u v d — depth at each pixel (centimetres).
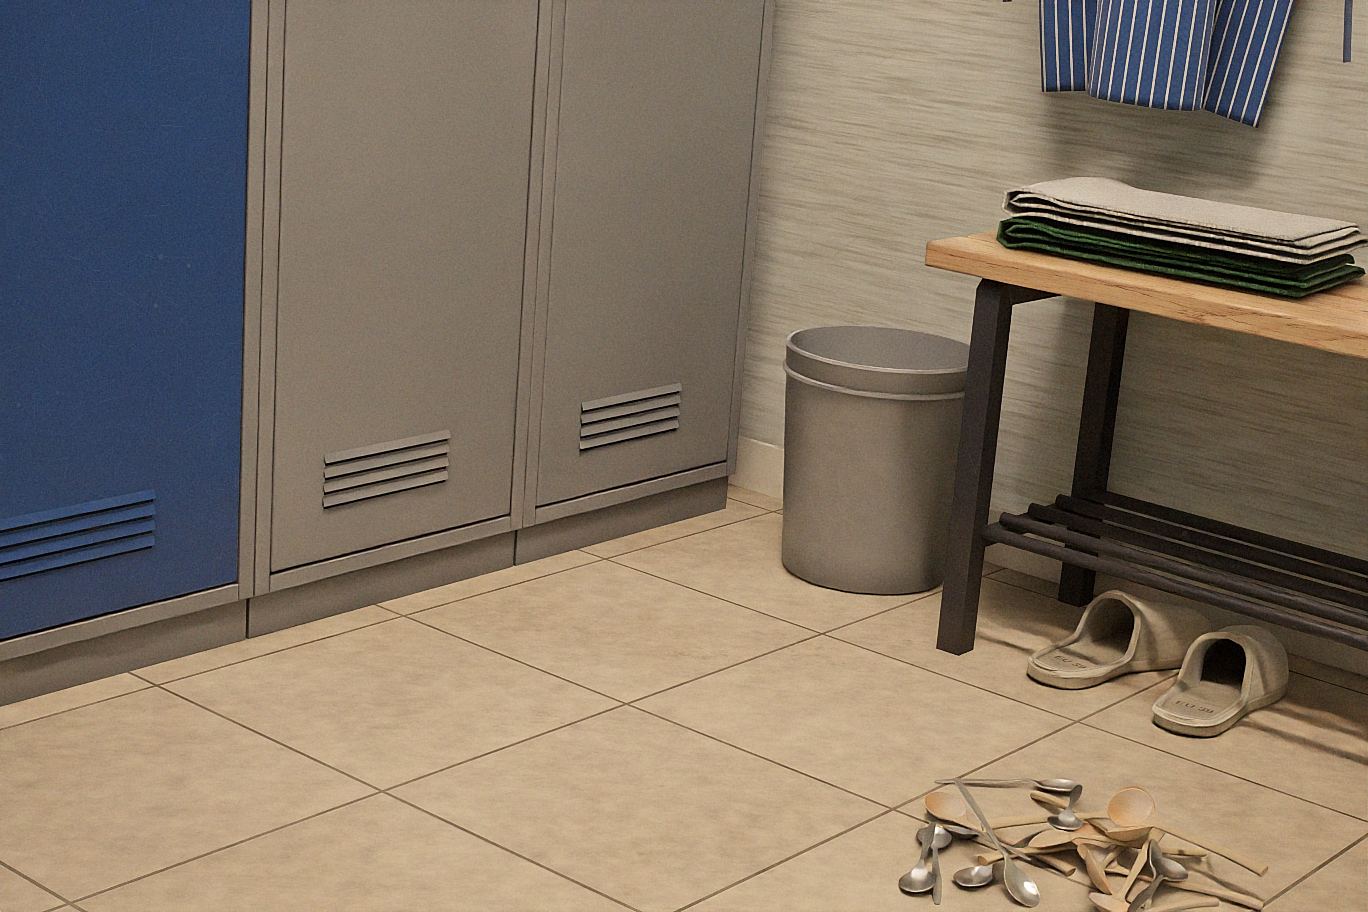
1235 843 204.0
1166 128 256.3
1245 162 250.7
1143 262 231.2
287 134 222.4
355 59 227.0
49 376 207.3
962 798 209.2
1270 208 249.6
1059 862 195.1
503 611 249.6
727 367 286.4
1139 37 238.1
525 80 246.4
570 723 219.6
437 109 237.3
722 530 285.4
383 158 233.0
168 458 220.2
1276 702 240.2
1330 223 231.3
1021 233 238.8
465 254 245.4
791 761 214.6
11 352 203.5
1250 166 250.4
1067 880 193.9
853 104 284.0
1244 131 250.2
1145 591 266.6
